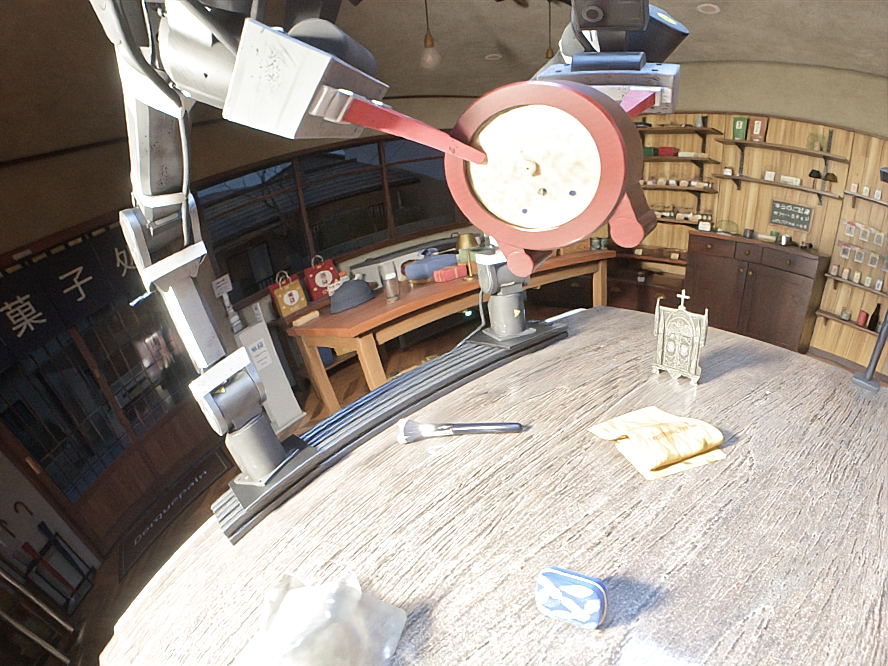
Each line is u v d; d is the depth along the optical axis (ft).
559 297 10.321
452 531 1.313
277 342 6.711
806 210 6.252
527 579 1.196
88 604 3.583
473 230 9.390
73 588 3.347
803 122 4.328
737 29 2.183
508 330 2.182
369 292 3.900
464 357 2.073
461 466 1.540
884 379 8.446
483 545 1.276
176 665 0.914
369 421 1.646
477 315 9.901
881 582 1.232
